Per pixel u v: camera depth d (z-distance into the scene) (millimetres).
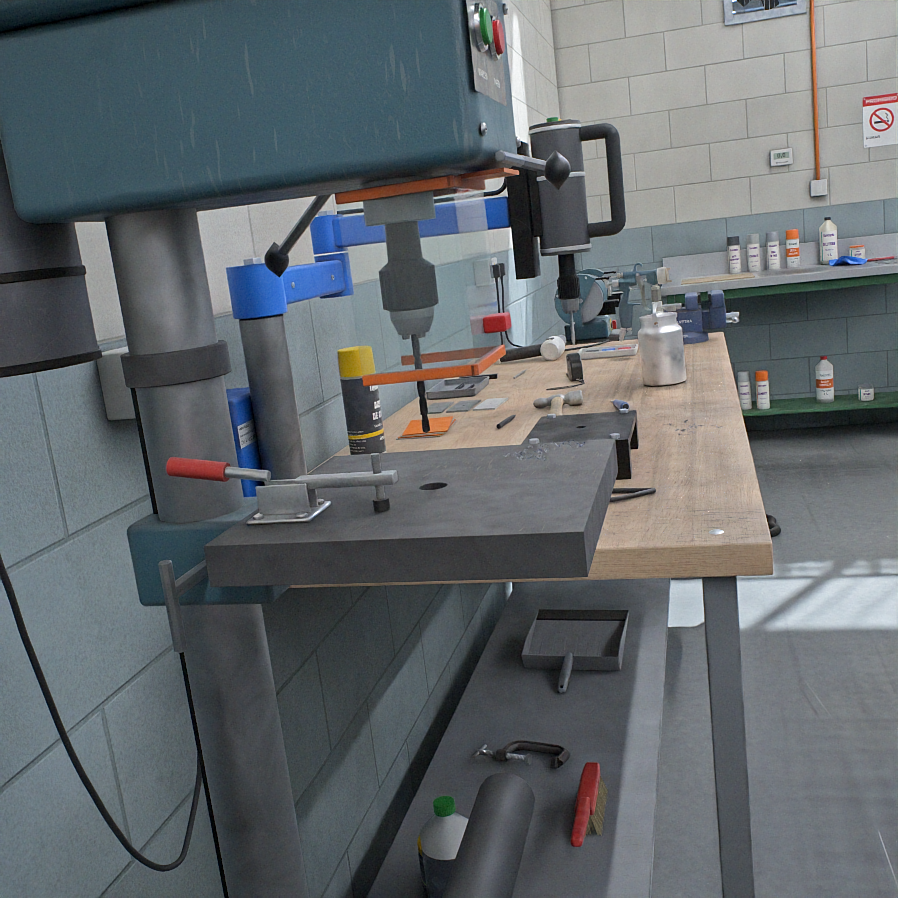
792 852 1986
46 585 1054
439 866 1505
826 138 5212
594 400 2119
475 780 2032
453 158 636
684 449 1595
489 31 640
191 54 657
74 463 1113
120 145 683
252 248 1592
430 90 626
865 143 5173
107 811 1047
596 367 2585
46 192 705
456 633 2679
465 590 2803
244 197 711
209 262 1449
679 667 2845
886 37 5041
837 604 3149
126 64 669
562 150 1441
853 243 5282
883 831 2018
